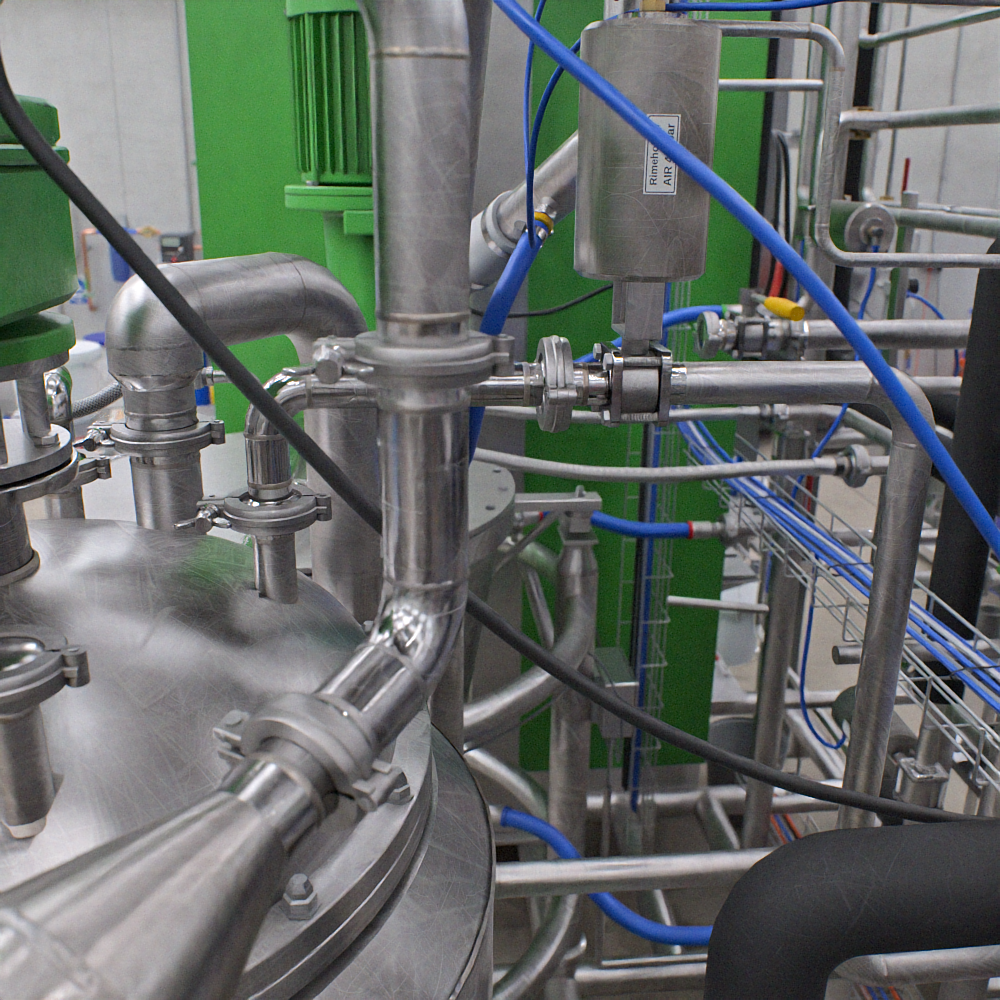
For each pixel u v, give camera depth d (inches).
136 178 252.92
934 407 74.88
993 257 36.28
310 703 16.05
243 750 16.77
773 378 26.39
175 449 29.31
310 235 84.21
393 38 15.26
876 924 20.54
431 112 15.56
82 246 252.80
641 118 16.91
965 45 260.48
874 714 30.07
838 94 33.91
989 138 268.83
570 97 82.54
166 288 18.74
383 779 15.85
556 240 86.18
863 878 20.72
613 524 77.17
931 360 287.74
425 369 16.36
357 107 55.96
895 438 27.73
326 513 26.82
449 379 16.58
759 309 70.81
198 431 29.73
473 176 30.16
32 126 17.73
